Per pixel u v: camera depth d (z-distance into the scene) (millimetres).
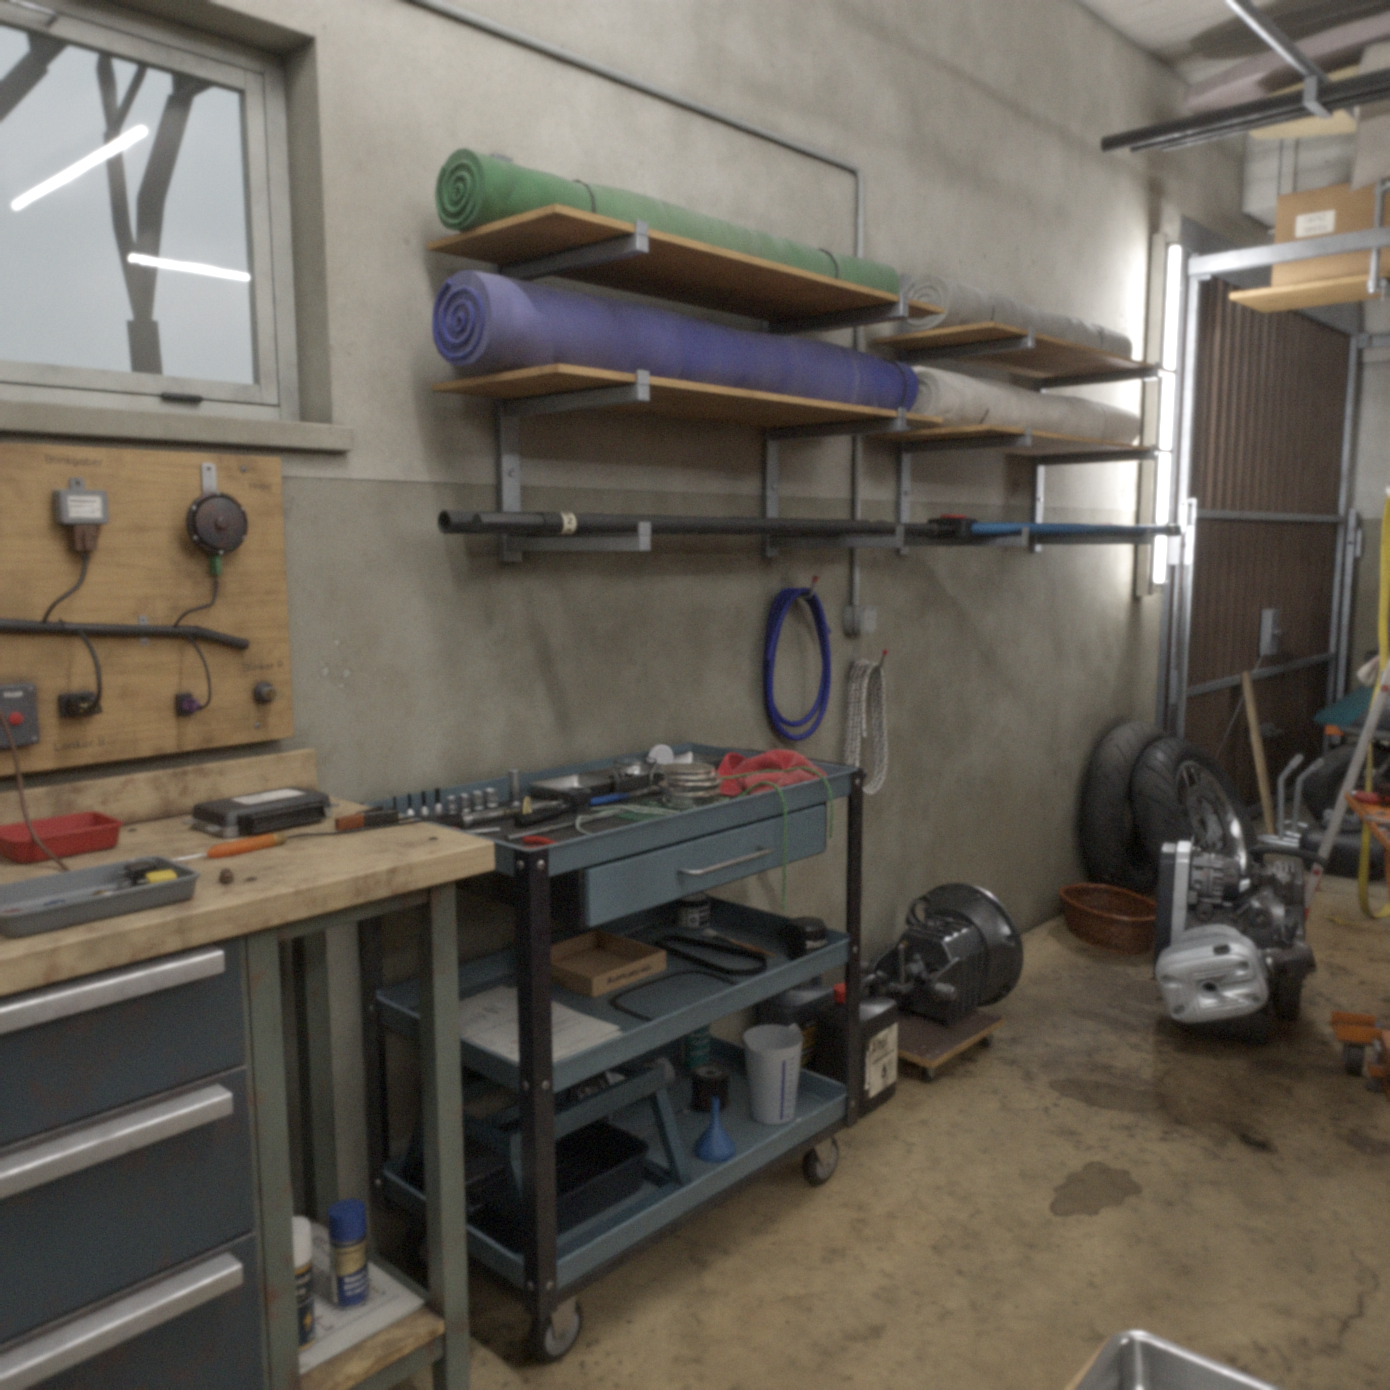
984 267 3283
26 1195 1200
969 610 3389
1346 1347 1863
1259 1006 2742
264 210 1870
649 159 2326
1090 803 3983
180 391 1798
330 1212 1649
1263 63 3614
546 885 1672
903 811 3223
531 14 2089
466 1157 2051
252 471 1744
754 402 2158
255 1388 1410
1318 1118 2598
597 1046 1780
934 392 2761
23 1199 1199
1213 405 4629
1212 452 4653
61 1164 1190
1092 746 4081
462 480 2068
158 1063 1289
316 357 1891
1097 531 3081
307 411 1926
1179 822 3794
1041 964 3546
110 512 1603
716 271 2115
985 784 3547
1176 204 4199
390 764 2012
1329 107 3256
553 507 2226
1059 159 3544
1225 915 3019
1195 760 4089
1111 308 3890
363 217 1885
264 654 1783
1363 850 3929
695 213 2174
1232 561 4948
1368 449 6034
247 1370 1400
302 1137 1880
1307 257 4004
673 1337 1891
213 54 1792
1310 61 3136
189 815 1718
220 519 1672
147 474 1634
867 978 2677
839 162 2740
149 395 1783
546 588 2231
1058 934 3815
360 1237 1651
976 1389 1773
